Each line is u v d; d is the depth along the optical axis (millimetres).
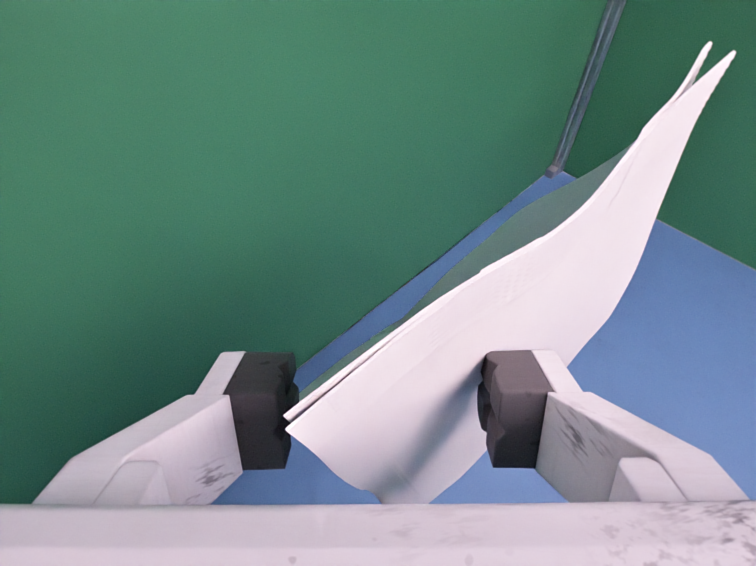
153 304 382
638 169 85
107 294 345
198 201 356
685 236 791
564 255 78
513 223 147
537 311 95
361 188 498
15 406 342
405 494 115
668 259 757
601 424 70
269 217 422
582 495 76
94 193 295
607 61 730
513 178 794
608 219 92
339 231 514
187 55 287
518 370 85
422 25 422
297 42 339
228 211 383
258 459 85
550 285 89
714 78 81
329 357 638
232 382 83
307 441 63
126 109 280
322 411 59
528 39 569
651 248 773
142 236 338
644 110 731
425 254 713
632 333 664
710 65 634
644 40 676
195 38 285
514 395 79
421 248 690
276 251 456
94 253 318
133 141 294
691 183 741
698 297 707
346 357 151
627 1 664
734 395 603
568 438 76
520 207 837
